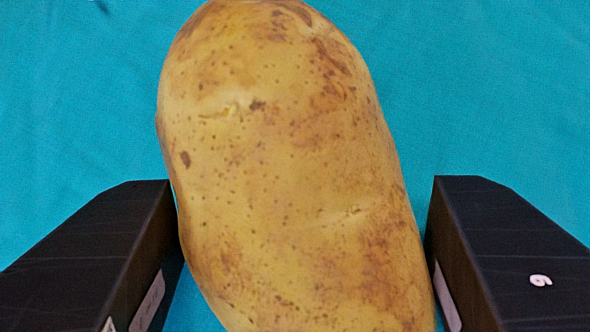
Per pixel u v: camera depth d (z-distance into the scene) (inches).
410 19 5.65
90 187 5.33
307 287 3.32
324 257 3.37
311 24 3.92
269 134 3.44
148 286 3.47
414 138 5.29
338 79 3.69
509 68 5.44
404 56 5.54
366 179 3.69
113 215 3.60
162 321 3.78
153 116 5.50
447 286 3.54
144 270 3.40
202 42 3.70
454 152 5.23
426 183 5.16
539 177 5.12
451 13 5.64
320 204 3.45
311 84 3.55
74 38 5.80
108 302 2.83
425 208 5.10
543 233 3.19
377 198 3.74
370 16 5.68
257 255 3.38
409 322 3.47
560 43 5.49
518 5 5.63
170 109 3.79
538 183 5.11
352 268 3.39
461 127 5.30
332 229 3.45
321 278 3.33
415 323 3.50
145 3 5.87
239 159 3.45
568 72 5.40
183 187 3.69
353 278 3.37
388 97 5.42
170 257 4.01
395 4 5.71
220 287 3.54
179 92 3.71
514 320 2.57
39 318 2.75
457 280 3.29
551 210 5.03
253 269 3.39
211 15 3.83
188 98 3.66
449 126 5.31
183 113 3.68
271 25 3.63
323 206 3.46
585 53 5.44
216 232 3.50
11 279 3.05
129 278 3.12
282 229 3.38
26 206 5.31
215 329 4.90
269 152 3.42
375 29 5.64
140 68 5.66
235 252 3.43
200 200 3.57
